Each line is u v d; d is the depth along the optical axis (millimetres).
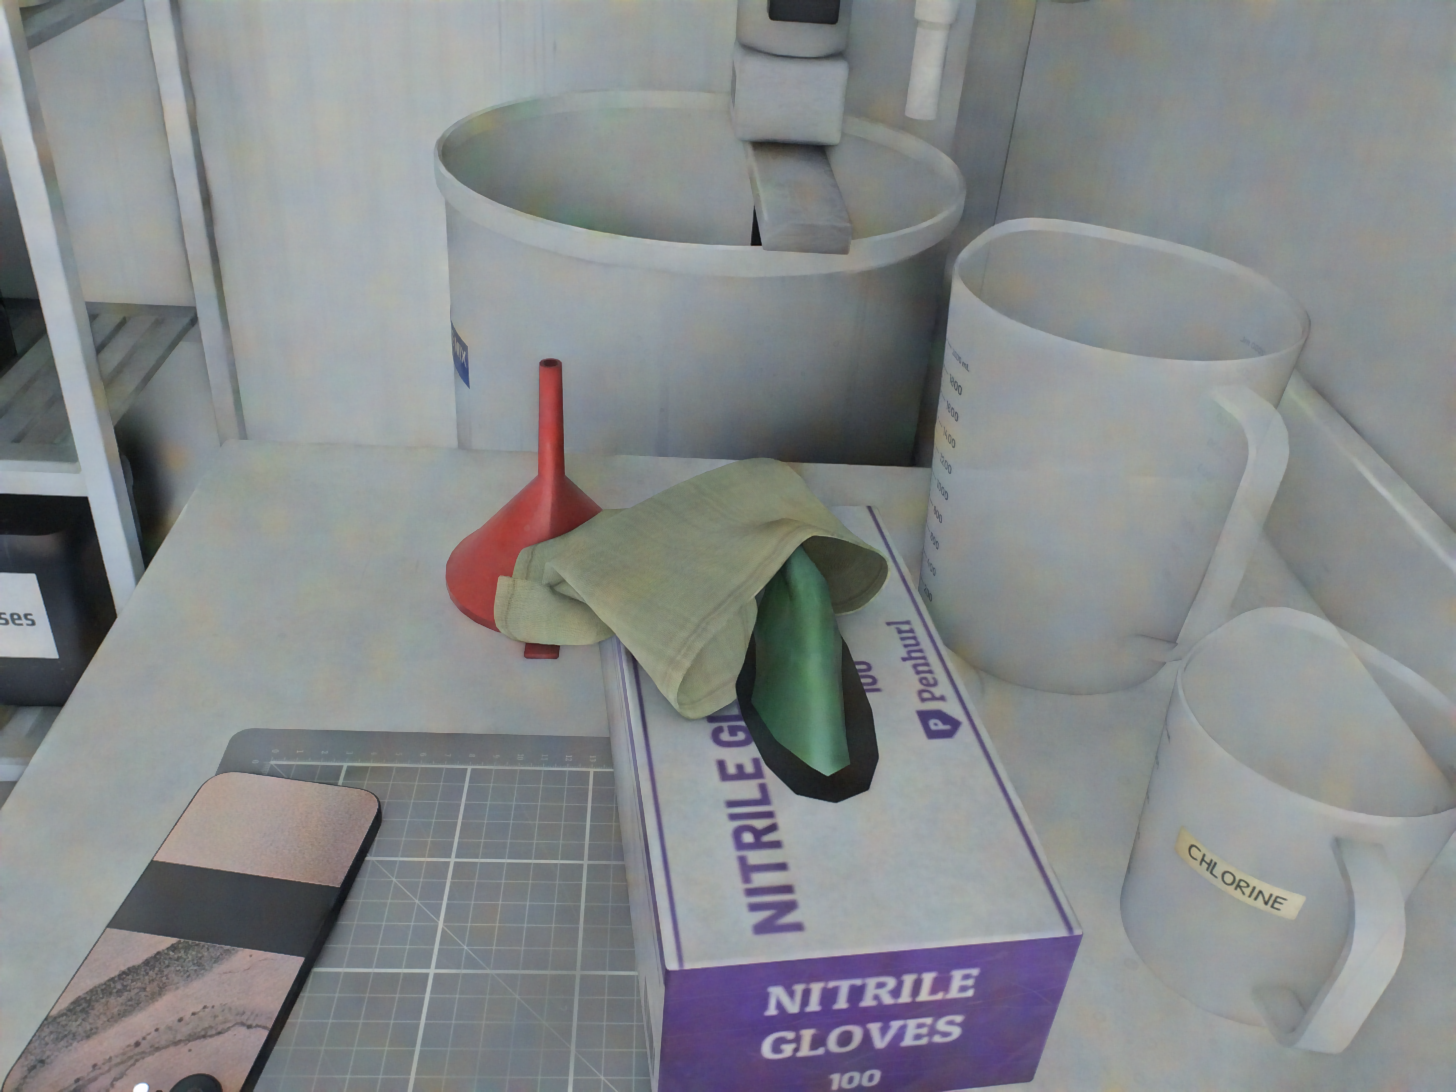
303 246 1608
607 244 995
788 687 429
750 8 1097
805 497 522
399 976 425
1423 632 569
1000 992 376
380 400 1733
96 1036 390
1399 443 628
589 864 473
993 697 577
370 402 1734
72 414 1261
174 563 620
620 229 1462
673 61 1501
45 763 500
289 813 473
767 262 998
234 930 427
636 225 1467
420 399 1735
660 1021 363
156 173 1550
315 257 1617
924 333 1181
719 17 1476
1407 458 621
